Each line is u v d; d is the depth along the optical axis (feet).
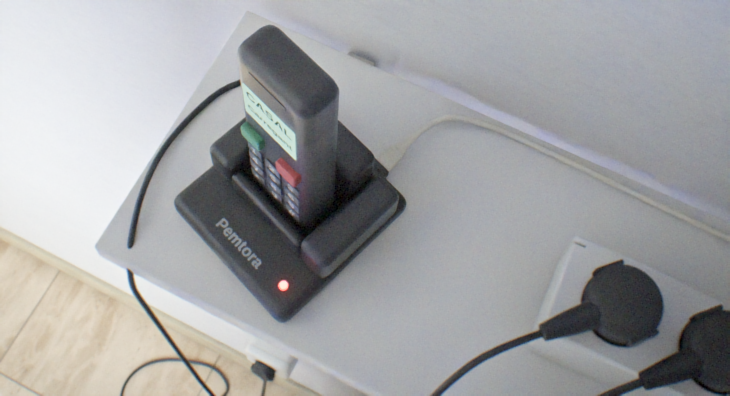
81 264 5.830
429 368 1.700
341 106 1.967
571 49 1.721
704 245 1.838
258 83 1.384
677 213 1.857
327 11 2.013
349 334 1.727
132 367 5.904
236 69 2.004
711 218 1.867
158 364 5.919
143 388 5.842
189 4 2.288
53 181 4.411
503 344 1.565
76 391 5.819
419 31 1.909
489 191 1.880
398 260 1.801
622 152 1.922
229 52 2.025
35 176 4.499
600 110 1.837
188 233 1.815
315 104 1.342
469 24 1.808
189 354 5.956
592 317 1.569
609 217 1.861
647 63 1.652
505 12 1.724
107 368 5.896
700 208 1.957
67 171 4.140
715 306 1.591
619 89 1.752
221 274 1.776
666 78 1.661
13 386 5.822
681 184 1.917
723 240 1.844
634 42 1.622
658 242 1.838
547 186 1.890
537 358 1.716
